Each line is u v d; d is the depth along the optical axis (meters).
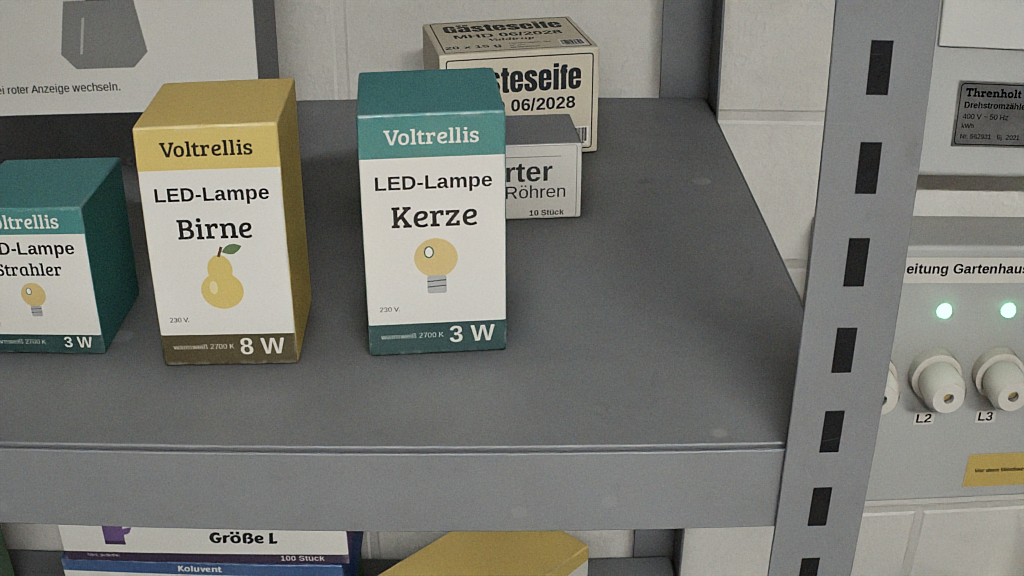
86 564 0.874
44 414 0.512
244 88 0.539
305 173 0.756
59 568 1.055
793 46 0.891
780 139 0.925
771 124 0.919
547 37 0.772
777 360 0.554
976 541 1.112
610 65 0.897
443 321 0.553
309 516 0.507
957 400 0.917
